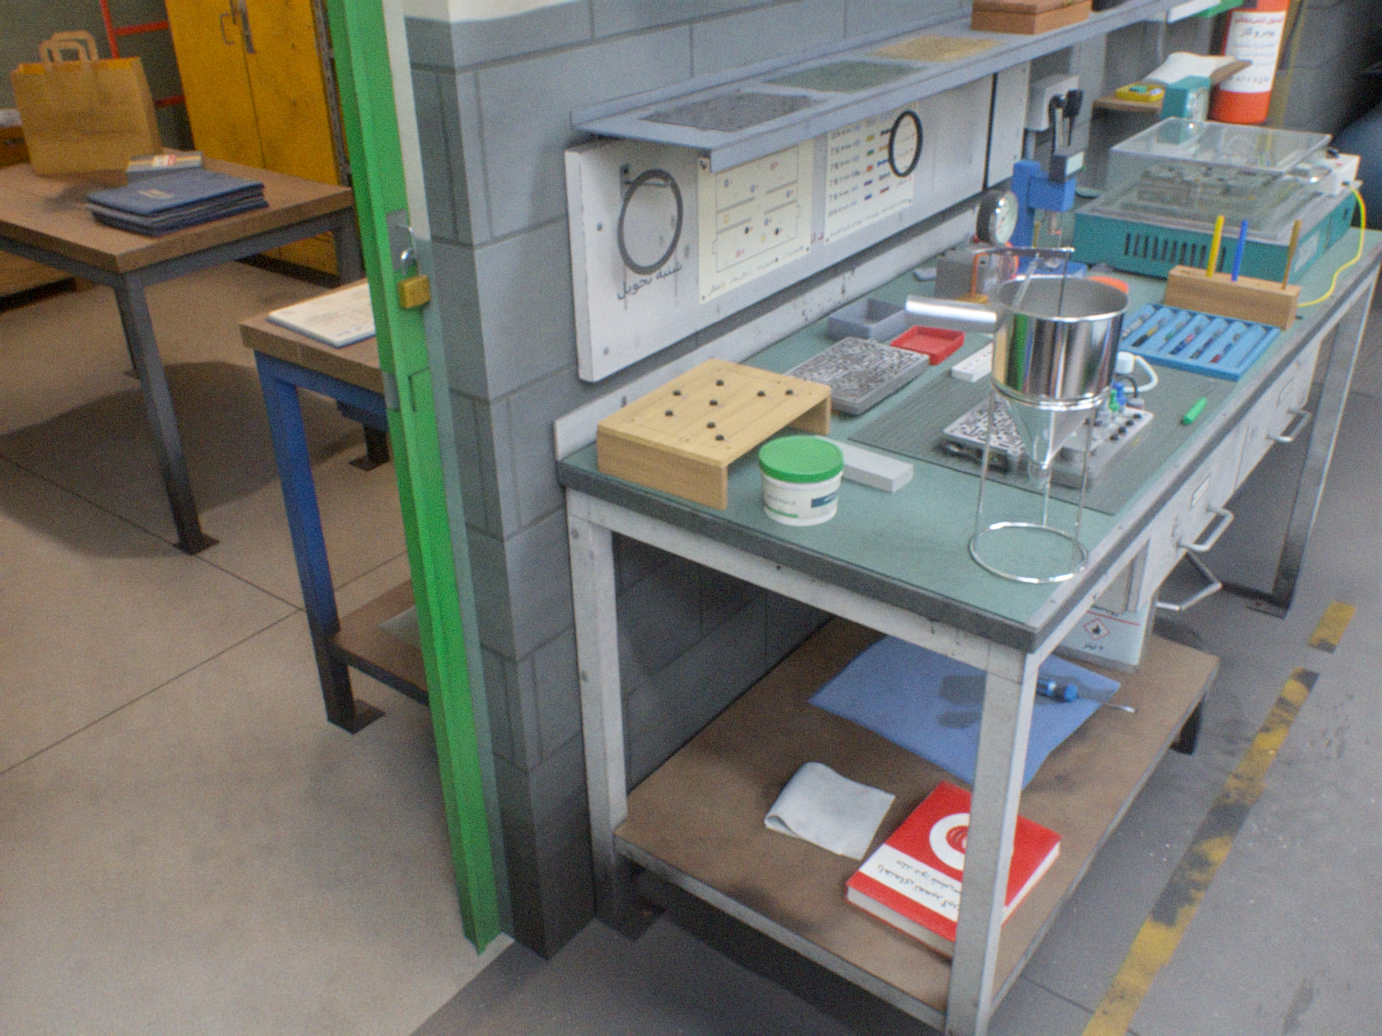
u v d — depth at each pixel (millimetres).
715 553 1620
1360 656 2775
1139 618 2313
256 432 3900
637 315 1735
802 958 2078
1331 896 2172
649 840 2013
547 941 2065
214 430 3919
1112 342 1303
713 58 1758
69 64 3517
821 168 2005
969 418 1739
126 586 3130
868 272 2266
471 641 1840
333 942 2127
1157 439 1735
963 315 1348
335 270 4919
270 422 2311
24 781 2500
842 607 1523
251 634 2935
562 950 2102
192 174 3245
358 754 2552
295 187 3334
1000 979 1762
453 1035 1960
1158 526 1698
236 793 2457
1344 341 2623
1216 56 3558
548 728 1897
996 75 2310
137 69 3530
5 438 3898
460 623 1828
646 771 2164
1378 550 3162
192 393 4175
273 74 4669
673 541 1659
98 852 2324
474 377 1593
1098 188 3107
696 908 2177
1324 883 2199
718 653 2248
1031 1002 1993
